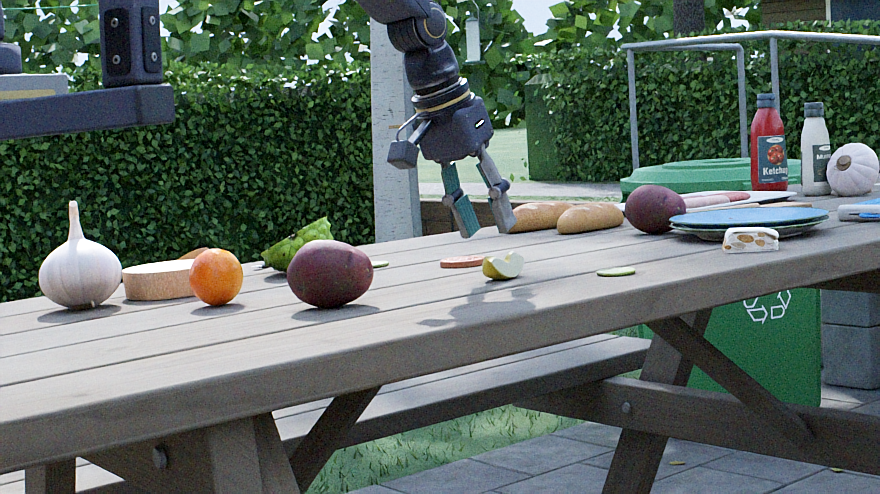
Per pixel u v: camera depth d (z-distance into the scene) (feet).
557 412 8.456
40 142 23.587
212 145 27.043
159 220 25.958
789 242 5.443
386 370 3.546
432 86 4.301
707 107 30.964
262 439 3.454
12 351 3.576
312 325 3.879
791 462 10.844
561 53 34.238
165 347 3.550
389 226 26.353
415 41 4.220
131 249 25.636
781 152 8.074
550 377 7.781
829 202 7.288
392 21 4.220
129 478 3.618
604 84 33.283
